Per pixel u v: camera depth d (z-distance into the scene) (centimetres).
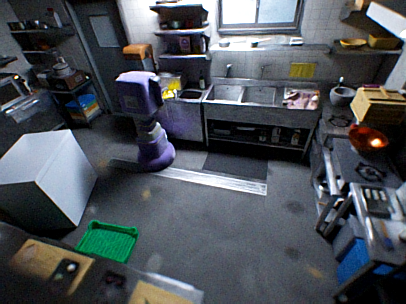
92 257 135.4
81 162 264.4
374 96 191.8
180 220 238.6
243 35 266.9
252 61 284.3
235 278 190.0
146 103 237.8
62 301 23.2
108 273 127.0
